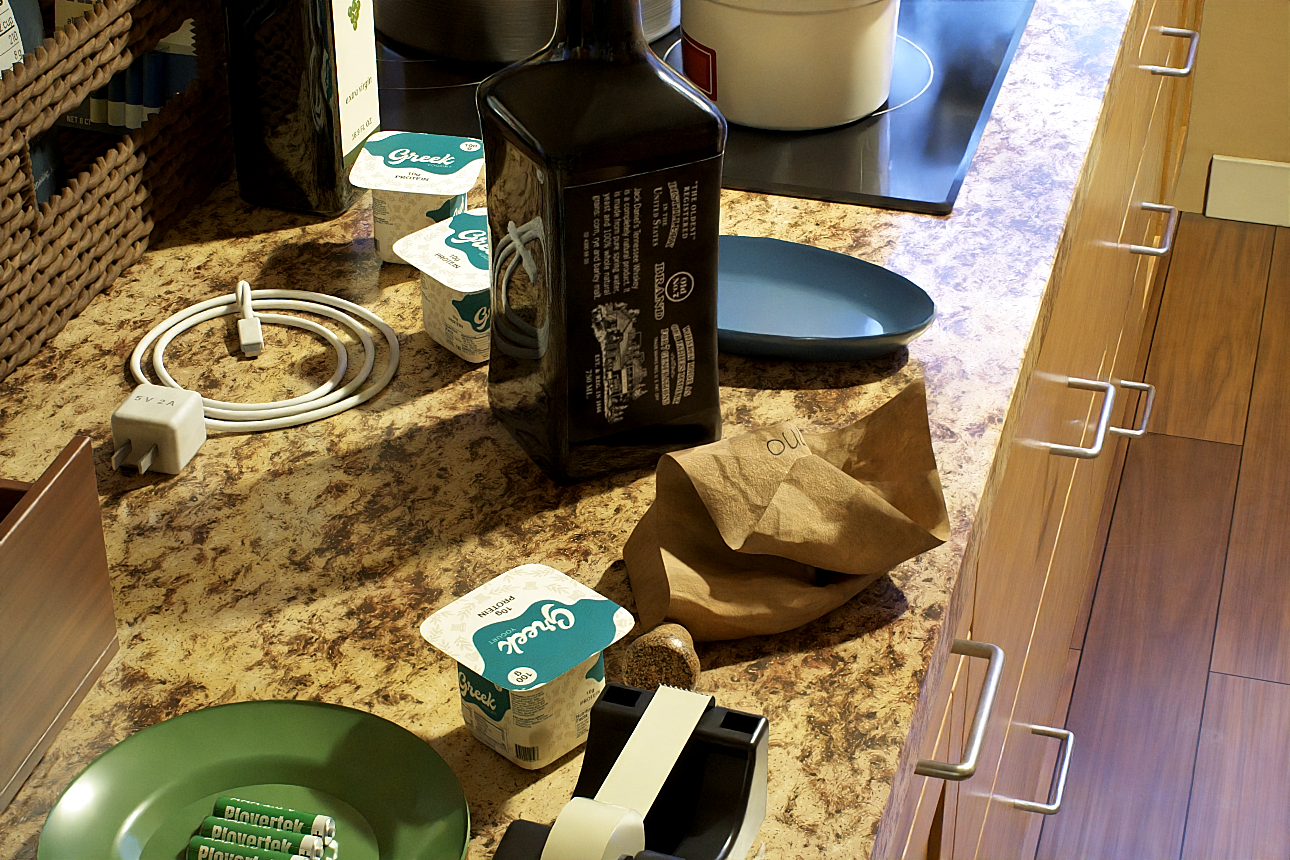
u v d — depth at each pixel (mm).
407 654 982
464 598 928
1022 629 1749
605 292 1042
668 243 1044
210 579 1026
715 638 980
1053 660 2139
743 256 1241
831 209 1318
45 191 1232
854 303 1214
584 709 919
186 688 963
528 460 1105
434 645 904
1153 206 2445
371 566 1034
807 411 1141
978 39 1504
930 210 1312
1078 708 2436
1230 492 2768
